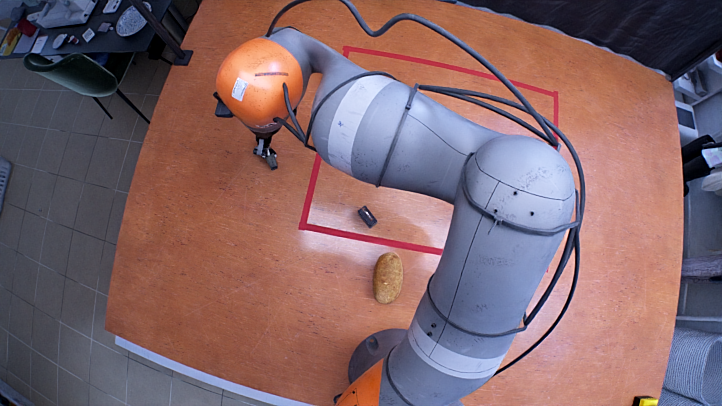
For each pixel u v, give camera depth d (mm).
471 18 1038
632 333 832
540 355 838
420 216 921
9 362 1650
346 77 404
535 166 284
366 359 768
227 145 973
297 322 877
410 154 388
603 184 923
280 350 863
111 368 1663
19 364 1650
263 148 709
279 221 928
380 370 456
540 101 977
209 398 1636
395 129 374
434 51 1014
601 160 938
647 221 896
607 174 929
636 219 899
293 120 448
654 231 889
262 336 871
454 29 1030
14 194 1903
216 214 935
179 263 912
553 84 988
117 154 1921
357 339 865
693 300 1473
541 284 876
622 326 839
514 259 288
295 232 921
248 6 1071
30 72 2122
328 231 920
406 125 377
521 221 278
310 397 837
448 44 1018
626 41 930
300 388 842
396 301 882
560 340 843
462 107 976
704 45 769
